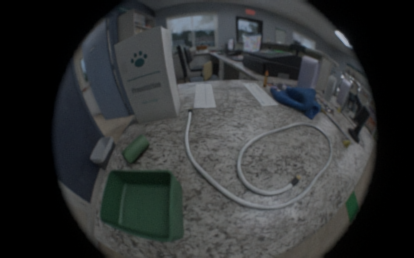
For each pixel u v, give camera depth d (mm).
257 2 1381
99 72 1026
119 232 87
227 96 384
